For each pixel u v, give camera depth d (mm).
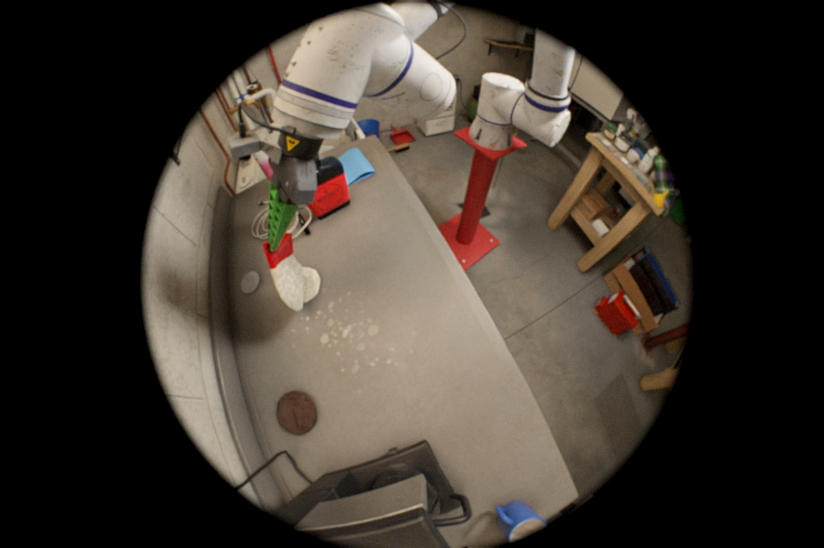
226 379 393
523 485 348
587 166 1117
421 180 1913
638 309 1227
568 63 378
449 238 1644
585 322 1385
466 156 2059
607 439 1027
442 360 472
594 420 1102
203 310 424
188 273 400
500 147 850
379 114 2045
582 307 1430
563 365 1276
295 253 583
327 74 165
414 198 652
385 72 198
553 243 1647
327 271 559
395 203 645
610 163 956
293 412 410
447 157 2049
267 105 1419
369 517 149
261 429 398
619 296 1224
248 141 185
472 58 1747
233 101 838
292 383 448
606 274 1495
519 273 1544
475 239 1639
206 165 559
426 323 505
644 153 903
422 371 463
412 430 413
